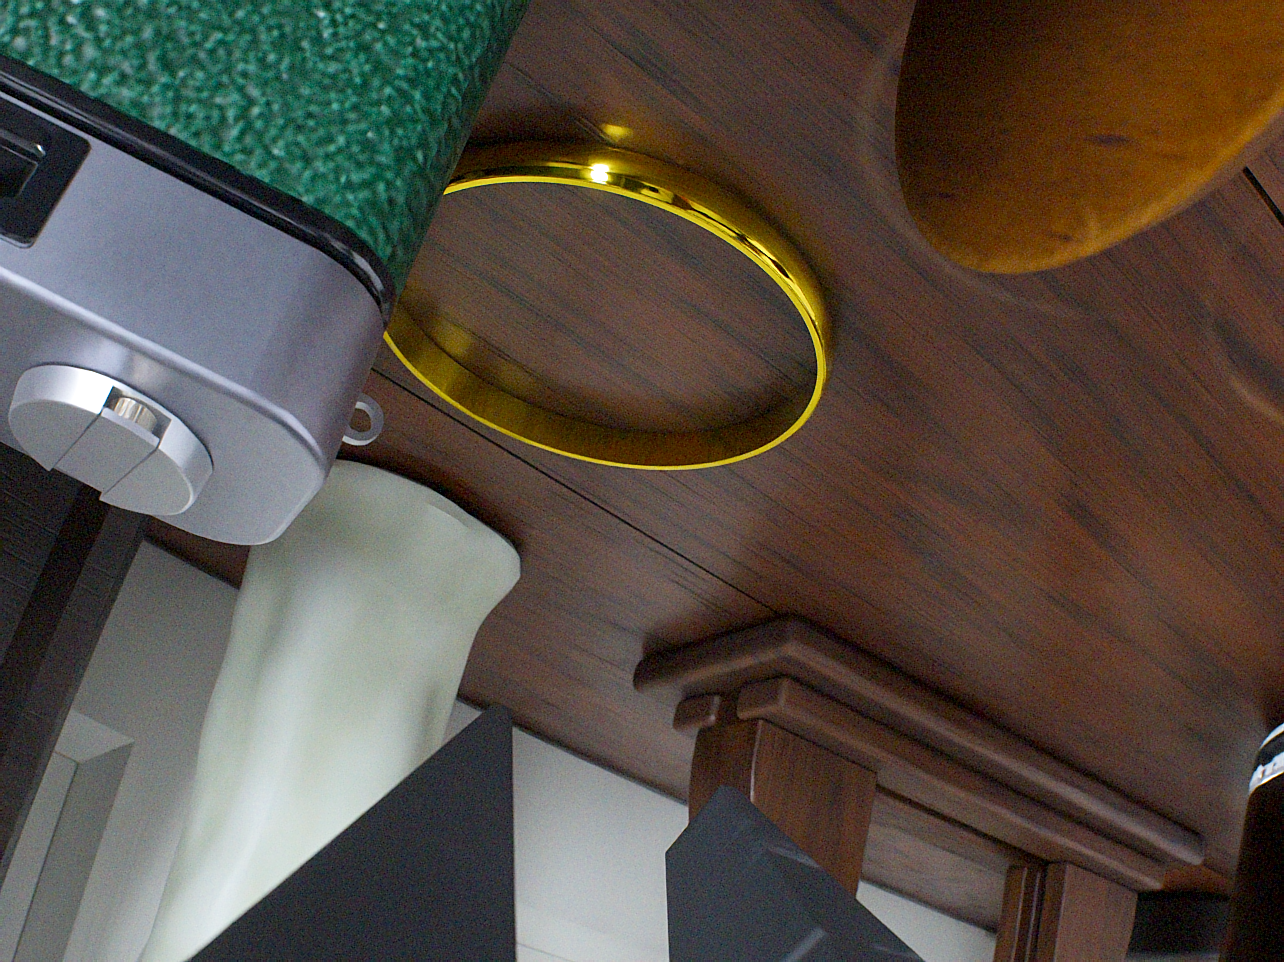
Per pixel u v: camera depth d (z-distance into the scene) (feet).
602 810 1.230
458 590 0.812
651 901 1.237
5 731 0.719
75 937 0.872
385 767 0.748
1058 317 0.532
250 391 0.282
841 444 0.659
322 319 0.299
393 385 0.709
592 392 0.670
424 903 0.217
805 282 0.531
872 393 0.614
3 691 0.729
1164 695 0.837
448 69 0.345
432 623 0.800
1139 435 0.590
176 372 0.277
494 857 0.248
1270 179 0.429
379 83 0.328
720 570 0.817
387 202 0.321
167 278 0.279
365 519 0.782
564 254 0.575
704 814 0.352
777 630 0.845
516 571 0.846
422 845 0.237
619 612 0.911
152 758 0.957
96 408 0.283
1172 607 0.727
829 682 0.861
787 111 0.468
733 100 0.470
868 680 0.864
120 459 0.302
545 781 1.197
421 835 0.241
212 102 0.300
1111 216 0.223
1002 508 0.676
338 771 0.732
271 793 0.709
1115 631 0.770
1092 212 0.229
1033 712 0.909
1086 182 0.234
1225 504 0.621
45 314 0.267
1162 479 0.616
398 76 0.332
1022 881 1.066
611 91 0.480
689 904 0.341
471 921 0.220
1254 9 0.196
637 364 0.639
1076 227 0.233
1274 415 0.548
